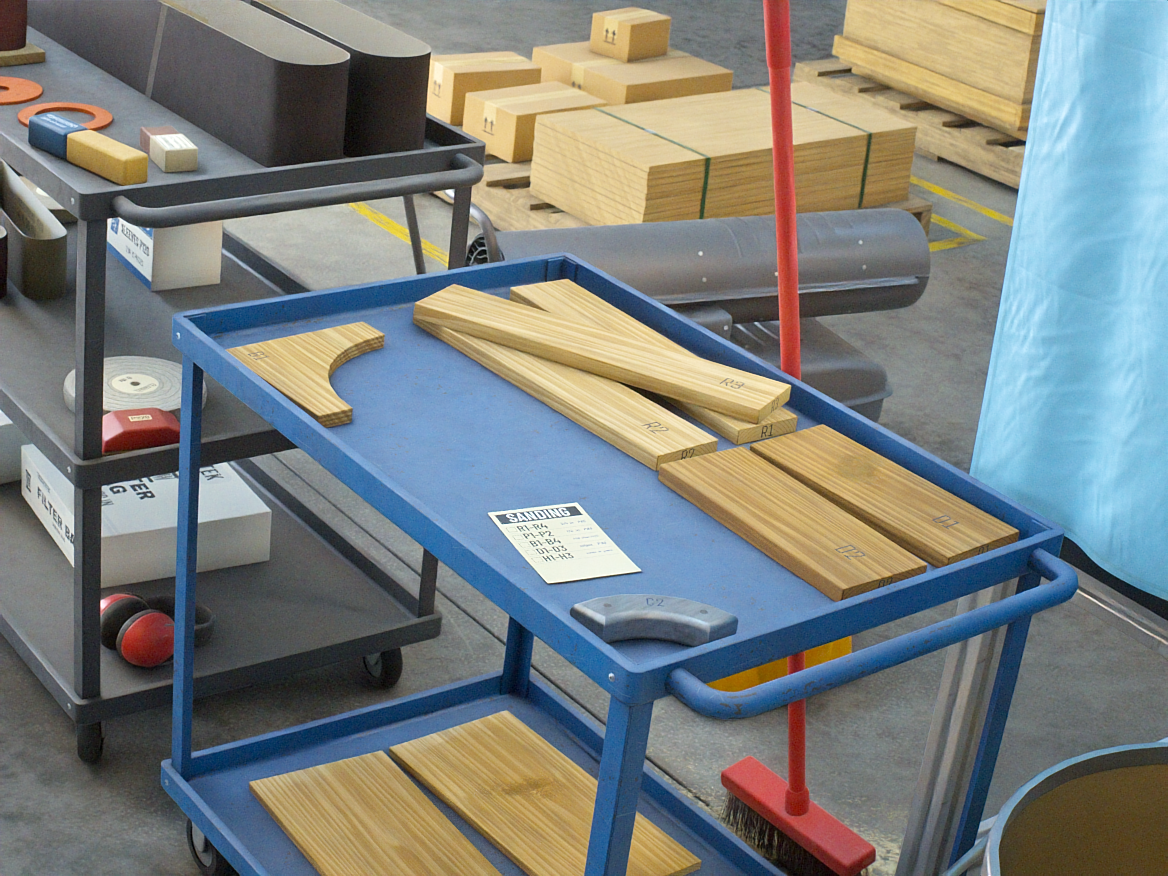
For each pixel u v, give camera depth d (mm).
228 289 3366
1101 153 2053
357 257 4965
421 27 7117
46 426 2753
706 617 1875
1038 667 3345
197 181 2613
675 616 1877
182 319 2440
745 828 2840
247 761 2736
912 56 6192
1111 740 3132
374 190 2674
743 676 3139
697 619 1872
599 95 5669
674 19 7525
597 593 1967
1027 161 2147
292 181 2691
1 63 3158
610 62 5779
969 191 5838
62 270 3267
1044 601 1957
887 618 1941
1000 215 5648
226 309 2483
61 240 3247
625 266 3749
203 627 2992
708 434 2281
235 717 3068
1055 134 2101
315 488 3814
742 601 1968
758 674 3154
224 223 5119
